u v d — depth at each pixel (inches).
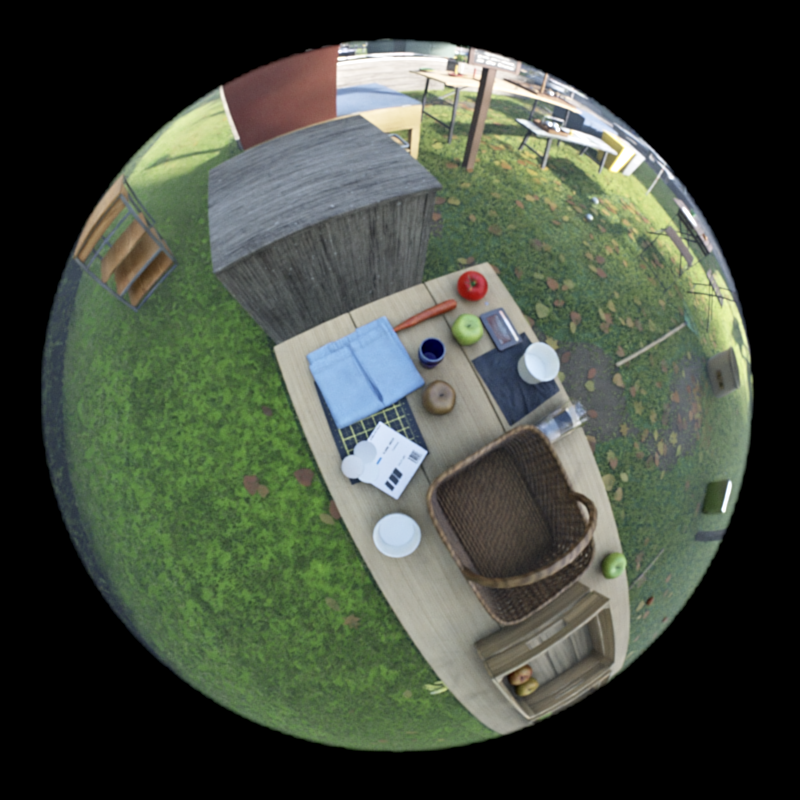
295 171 29.69
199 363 56.30
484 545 22.35
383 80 79.16
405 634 45.55
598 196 73.53
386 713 38.23
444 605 21.36
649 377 58.03
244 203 28.42
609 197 74.40
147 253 52.85
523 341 26.55
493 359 26.09
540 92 48.58
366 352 25.64
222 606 44.33
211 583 45.07
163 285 60.03
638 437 54.63
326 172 29.47
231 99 23.75
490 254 63.47
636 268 66.07
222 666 38.90
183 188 71.08
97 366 55.68
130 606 39.01
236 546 48.43
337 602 45.97
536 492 22.95
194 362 56.25
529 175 71.05
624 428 54.67
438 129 76.44
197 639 41.16
